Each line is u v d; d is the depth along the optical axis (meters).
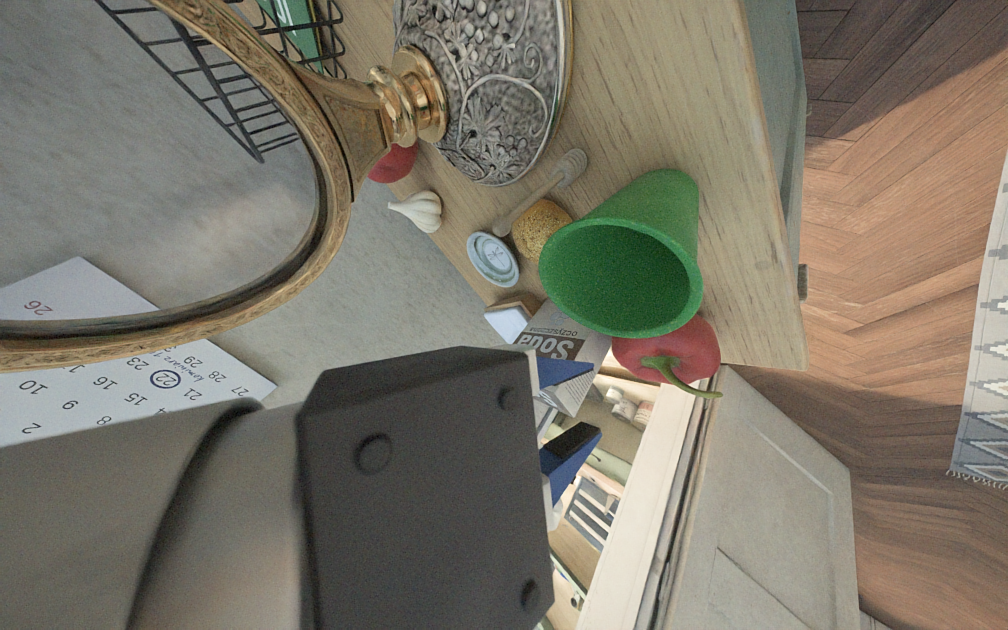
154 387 0.263
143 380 0.260
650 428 1.204
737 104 0.116
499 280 0.354
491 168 0.198
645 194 0.116
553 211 0.207
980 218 0.534
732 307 0.186
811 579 0.958
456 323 0.479
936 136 0.500
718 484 0.972
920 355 0.754
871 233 0.644
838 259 0.717
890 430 0.967
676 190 0.122
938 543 1.205
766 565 0.924
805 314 0.867
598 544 1.316
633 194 0.119
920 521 1.180
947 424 0.836
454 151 0.185
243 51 0.078
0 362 0.081
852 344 0.843
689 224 0.107
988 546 1.055
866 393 0.926
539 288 0.332
